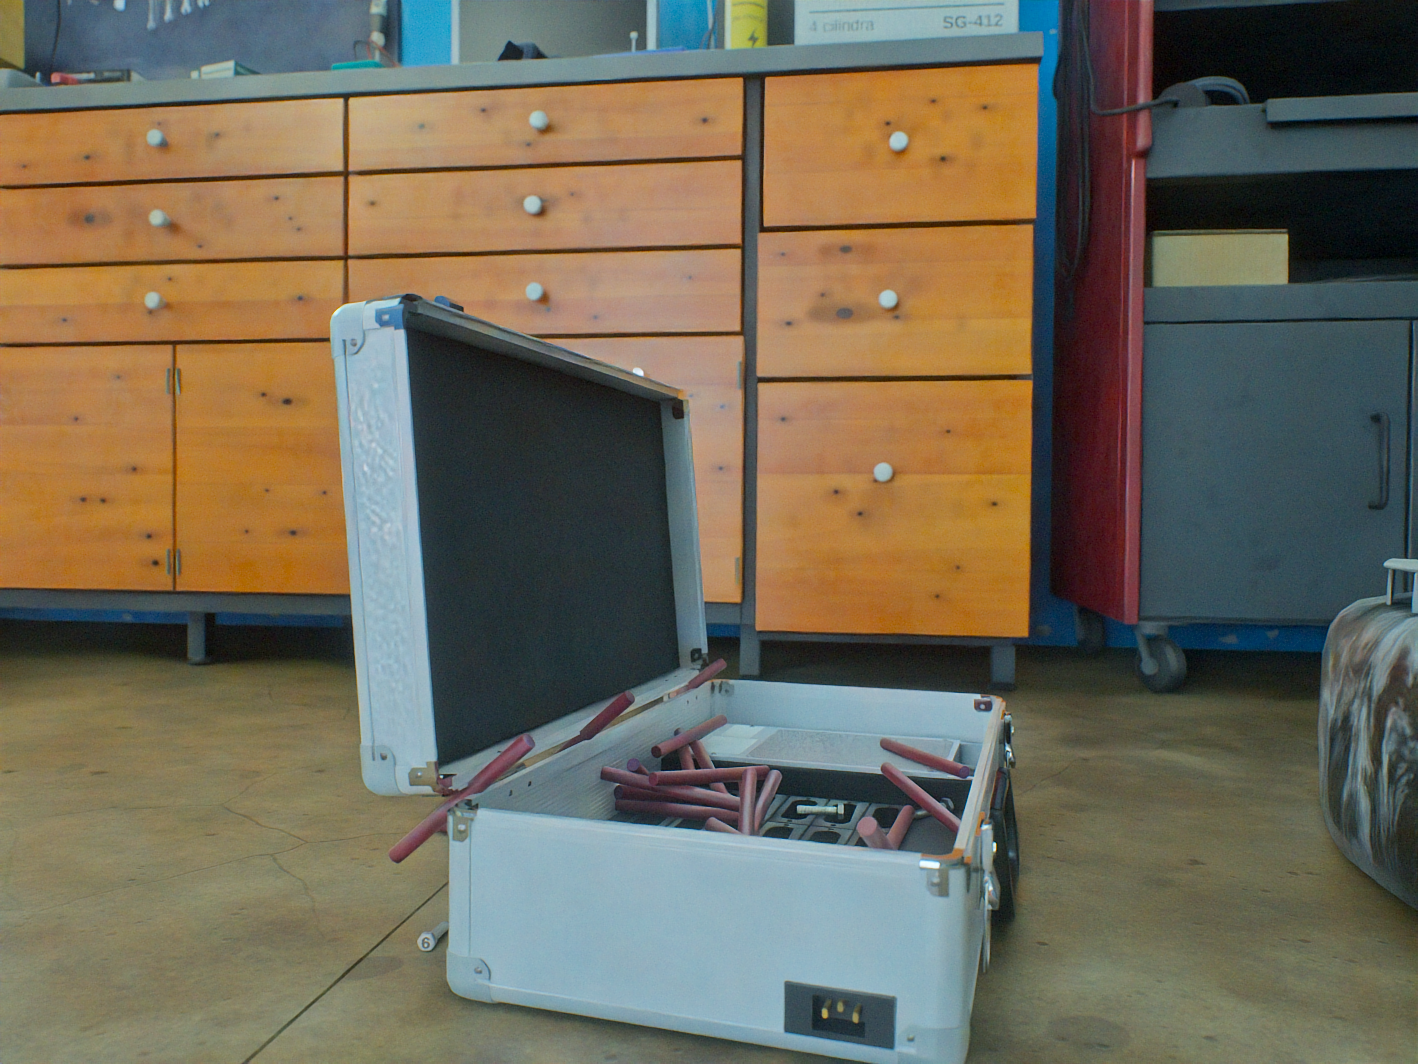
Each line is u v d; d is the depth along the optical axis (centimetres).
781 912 49.0
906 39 148.6
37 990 55.5
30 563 170.5
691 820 73.6
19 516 170.6
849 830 71.1
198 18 232.4
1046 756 111.9
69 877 72.6
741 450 153.5
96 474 168.5
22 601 173.0
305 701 140.6
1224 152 144.8
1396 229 174.3
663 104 154.3
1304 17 150.2
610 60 154.8
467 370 65.1
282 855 77.6
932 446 149.5
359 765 105.3
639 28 182.2
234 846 79.6
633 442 90.8
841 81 150.5
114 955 59.9
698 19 218.2
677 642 97.7
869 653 194.7
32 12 238.2
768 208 152.3
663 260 154.7
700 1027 50.3
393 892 70.2
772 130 152.0
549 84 157.0
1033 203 147.0
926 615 150.1
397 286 160.7
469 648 62.9
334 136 161.7
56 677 158.9
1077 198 181.6
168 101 165.1
